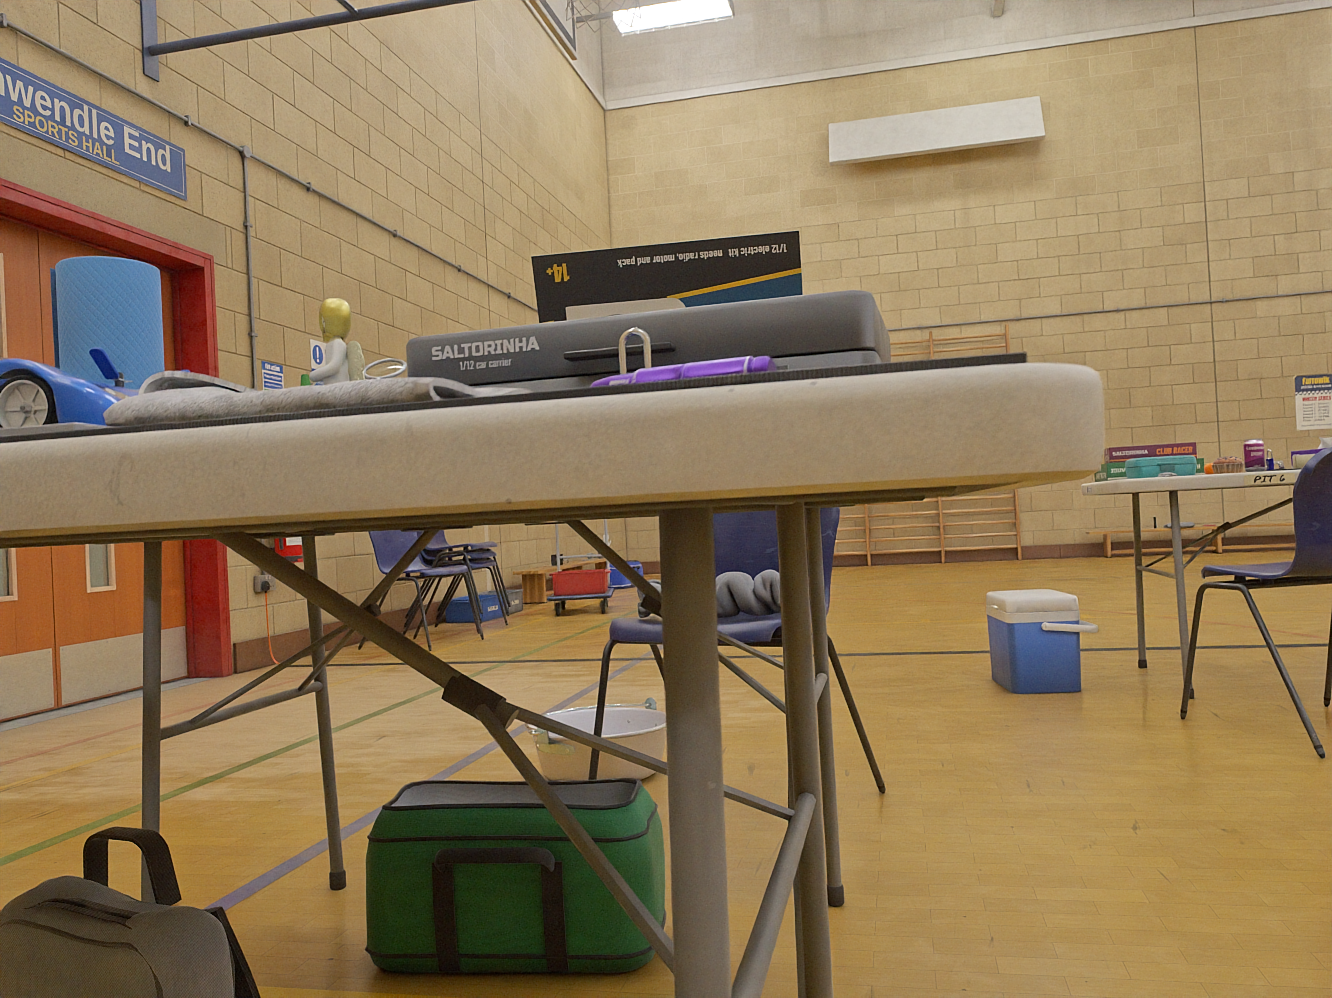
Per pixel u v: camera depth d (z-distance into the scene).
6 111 4.128
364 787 2.813
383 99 7.303
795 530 1.010
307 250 6.239
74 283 1.015
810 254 12.591
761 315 0.804
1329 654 3.177
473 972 1.600
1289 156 11.431
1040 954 1.567
